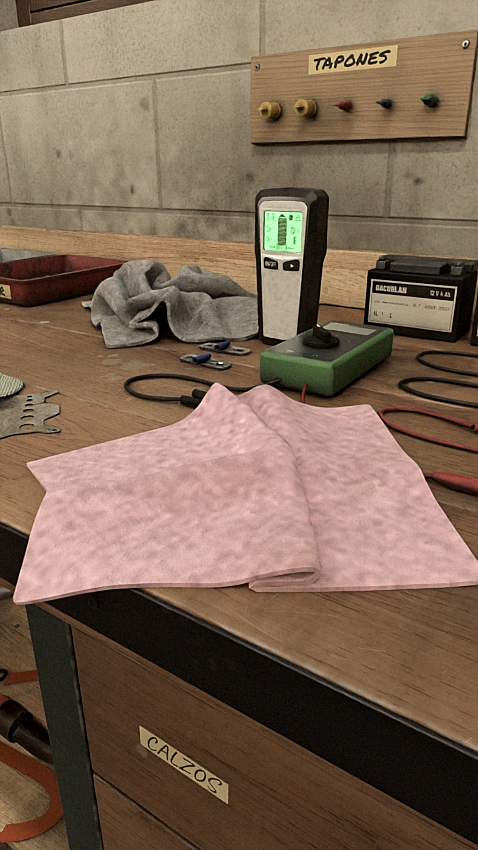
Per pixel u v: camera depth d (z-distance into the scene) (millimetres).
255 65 822
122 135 1005
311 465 387
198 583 287
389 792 234
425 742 215
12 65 1092
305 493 364
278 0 789
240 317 740
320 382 512
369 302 719
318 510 347
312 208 598
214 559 304
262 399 466
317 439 427
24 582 304
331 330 603
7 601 1292
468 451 424
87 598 314
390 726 223
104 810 491
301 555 291
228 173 916
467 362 615
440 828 230
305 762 325
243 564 295
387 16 723
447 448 428
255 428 420
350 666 242
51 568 306
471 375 575
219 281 788
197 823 413
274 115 816
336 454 409
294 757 329
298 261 622
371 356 572
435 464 406
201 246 965
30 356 647
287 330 657
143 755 424
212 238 971
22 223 1219
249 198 910
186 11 867
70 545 316
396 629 261
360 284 834
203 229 975
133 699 406
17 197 1202
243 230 934
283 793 345
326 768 256
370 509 348
